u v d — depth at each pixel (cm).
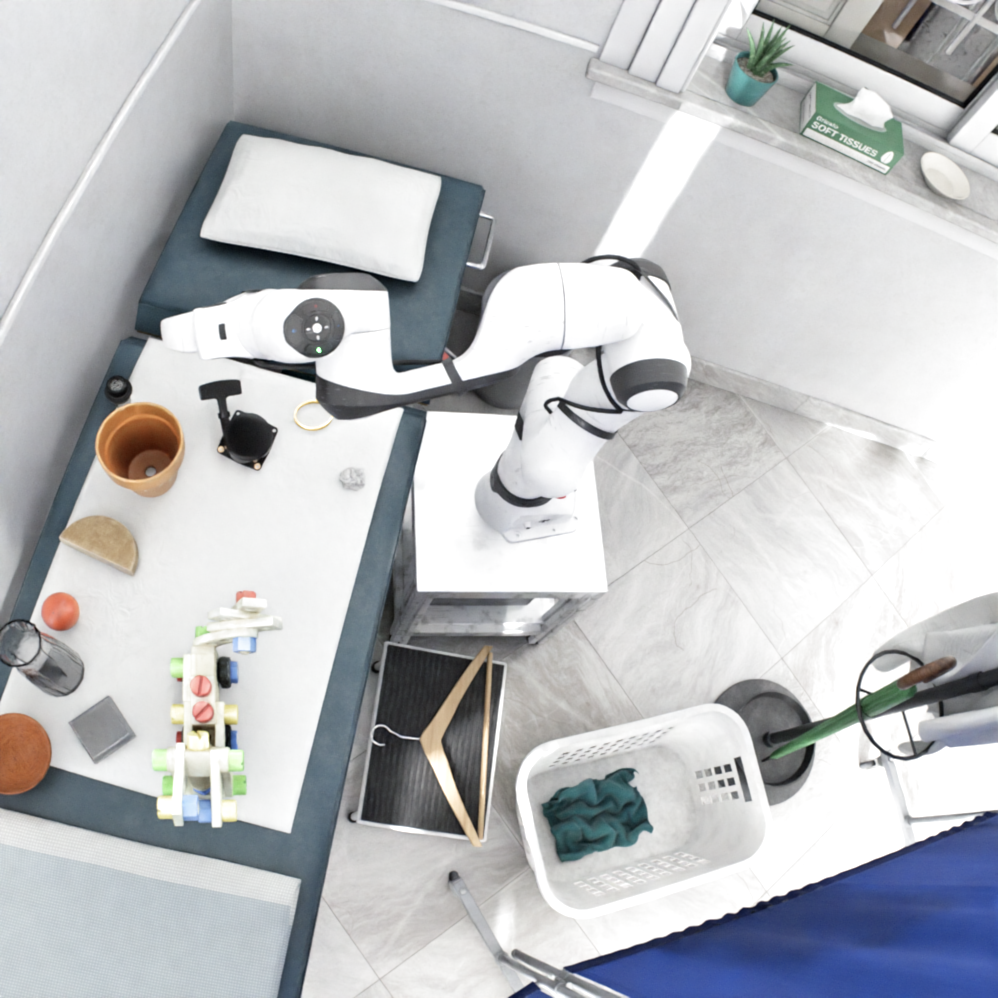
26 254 108.3
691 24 146.3
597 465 238.3
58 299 123.7
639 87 160.7
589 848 194.2
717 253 207.4
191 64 148.9
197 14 142.6
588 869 196.6
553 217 206.5
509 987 182.2
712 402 256.8
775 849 209.9
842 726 172.4
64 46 99.5
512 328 100.7
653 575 230.2
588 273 100.8
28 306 113.8
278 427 145.8
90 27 104.6
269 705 128.6
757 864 207.2
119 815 117.1
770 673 228.2
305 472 143.6
